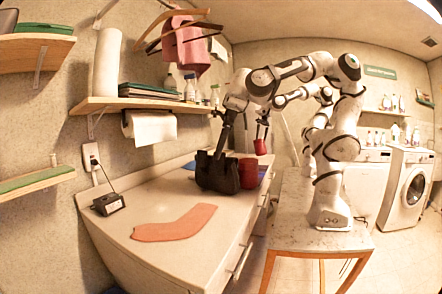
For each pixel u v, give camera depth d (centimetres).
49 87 34.1
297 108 193.0
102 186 57.9
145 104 56.0
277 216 65.4
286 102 101.6
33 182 20.1
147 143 65.9
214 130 166.7
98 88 40.1
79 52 42.2
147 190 70.5
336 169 49.9
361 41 123.4
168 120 77.2
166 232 38.9
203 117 144.9
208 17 136.3
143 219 46.3
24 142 27.3
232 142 218.8
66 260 36.7
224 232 40.1
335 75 48.8
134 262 32.1
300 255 43.4
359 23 88.7
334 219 48.4
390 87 119.6
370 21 74.0
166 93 71.8
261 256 124.3
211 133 160.7
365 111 143.8
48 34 16.2
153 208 53.8
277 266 108.8
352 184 110.2
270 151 181.9
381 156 95.7
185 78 99.5
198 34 71.0
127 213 49.2
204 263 29.2
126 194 65.4
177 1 91.8
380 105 135.5
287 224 58.4
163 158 99.9
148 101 55.9
